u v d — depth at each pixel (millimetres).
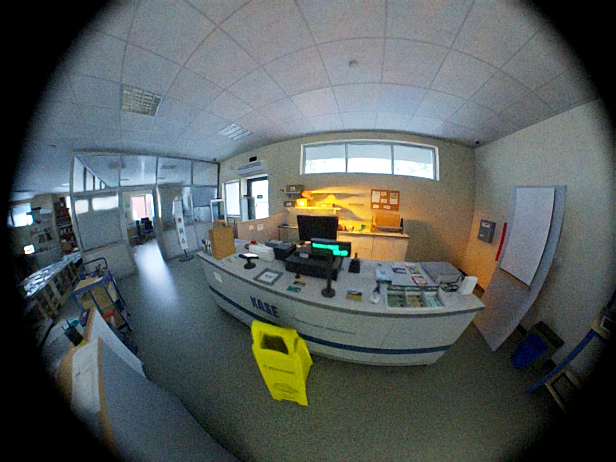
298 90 1088
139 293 775
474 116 659
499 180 893
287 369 389
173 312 891
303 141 2529
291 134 2346
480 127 756
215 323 1037
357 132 2167
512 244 455
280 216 2754
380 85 888
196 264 2251
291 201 2642
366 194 2392
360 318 625
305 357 575
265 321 917
